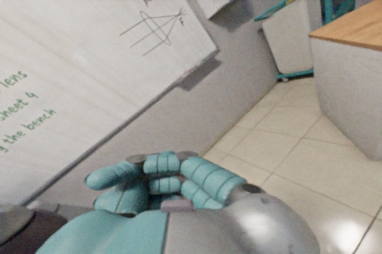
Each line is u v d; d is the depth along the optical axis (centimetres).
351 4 118.1
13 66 65.8
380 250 51.1
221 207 10.7
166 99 111.0
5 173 76.4
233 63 133.3
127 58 87.6
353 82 54.2
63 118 81.3
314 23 107.2
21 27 63.3
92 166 99.3
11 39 63.0
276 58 142.0
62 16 68.4
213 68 123.8
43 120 77.2
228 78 136.2
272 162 101.0
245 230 5.8
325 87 80.4
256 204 6.6
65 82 76.7
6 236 40.4
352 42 44.8
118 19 79.4
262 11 130.7
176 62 104.0
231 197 8.6
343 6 126.7
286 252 5.1
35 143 78.6
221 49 121.6
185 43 102.8
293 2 111.9
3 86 66.2
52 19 67.1
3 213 41.8
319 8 104.2
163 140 121.8
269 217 5.9
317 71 80.1
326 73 71.1
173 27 95.2
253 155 115.2
